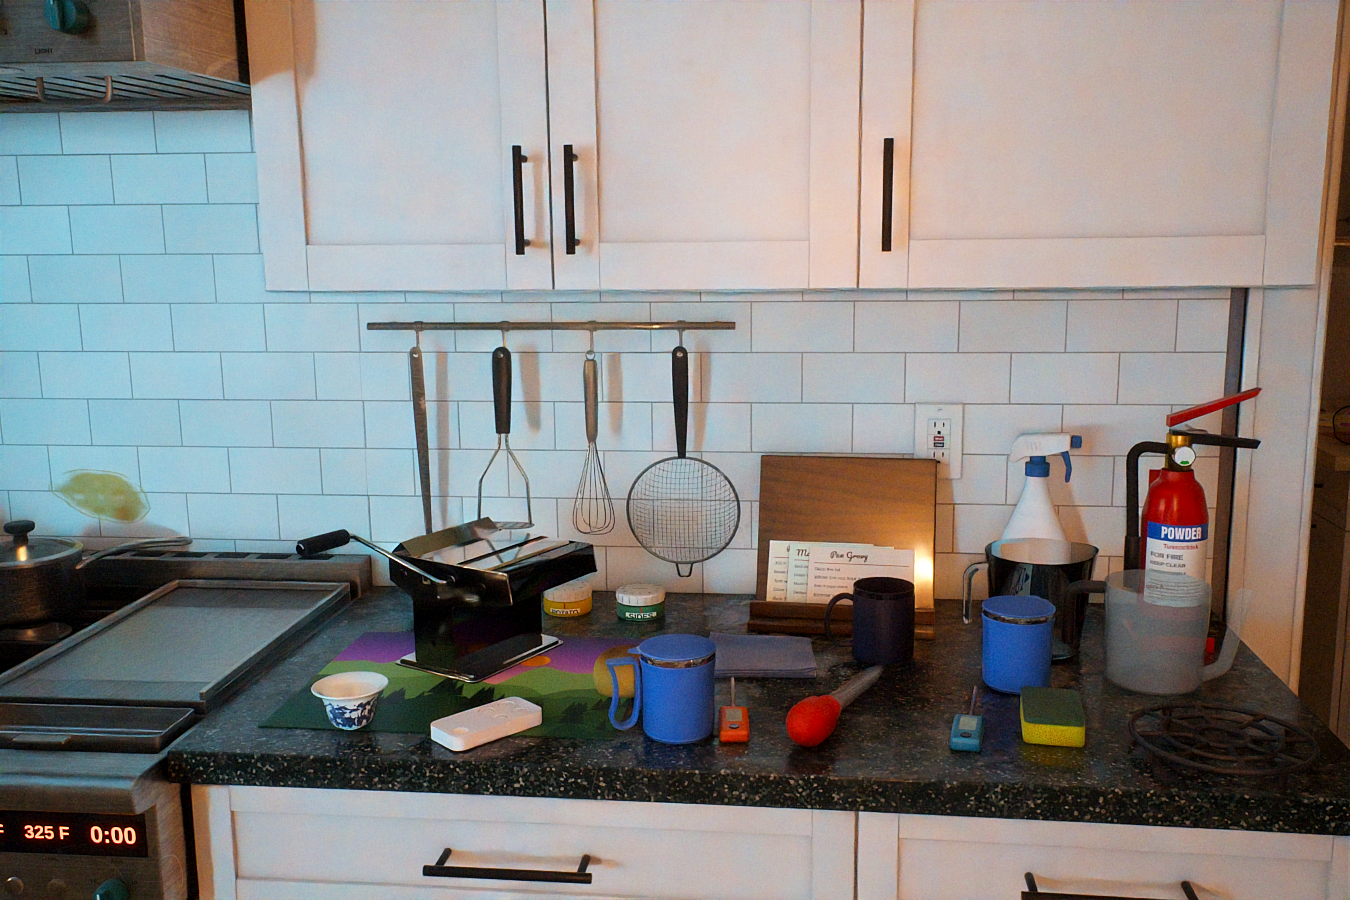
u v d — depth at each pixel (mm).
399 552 1945
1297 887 1323
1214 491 1842
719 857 1396
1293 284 1475
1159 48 1454
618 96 1535
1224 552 1866
